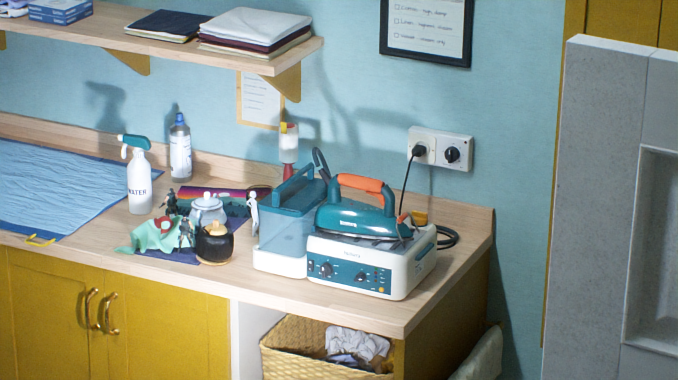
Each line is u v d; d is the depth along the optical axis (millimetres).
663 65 1961
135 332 4156
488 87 4093
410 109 4220
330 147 4377
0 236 4205
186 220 4048
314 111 4358
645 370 2128
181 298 4033
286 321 4187
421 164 4267
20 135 4840
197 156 4568
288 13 4280
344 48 4242
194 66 4482
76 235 4180
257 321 4108
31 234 4167
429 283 3942
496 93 4089
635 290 2099
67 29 4284
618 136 2029
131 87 4608
